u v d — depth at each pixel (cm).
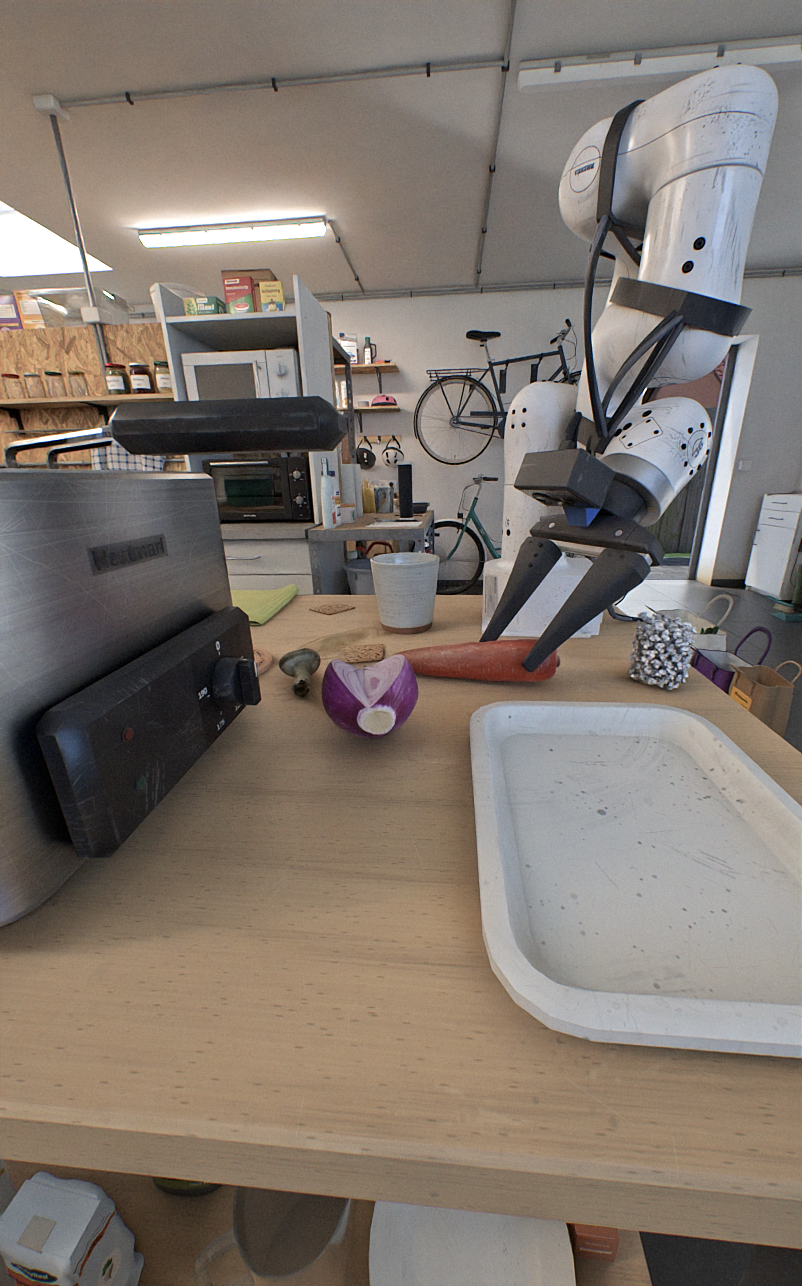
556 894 20.6
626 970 17.4
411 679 32.1
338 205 263.5
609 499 40.2
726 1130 13.3
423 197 257.7
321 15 155.2
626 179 37.9
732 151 32.4
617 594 37.0
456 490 434.8
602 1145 13.1
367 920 19.9
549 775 28.7
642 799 26.4
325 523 174.0
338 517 185.7
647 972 17.3
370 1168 13.4
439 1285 45.0
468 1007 16.5
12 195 248.1
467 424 381.5
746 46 167.4
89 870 22.7
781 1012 14.4
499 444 418.5
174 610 27.7
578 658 47.5
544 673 39.8
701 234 34.4
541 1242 46.9
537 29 161.7
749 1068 14.7
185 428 20.1
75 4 150.0
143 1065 15.1
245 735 34.5
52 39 161.6
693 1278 63.8
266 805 27.0
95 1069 15.0
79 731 18.3
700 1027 14.1
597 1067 14.8
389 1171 13.4
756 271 361.7
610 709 33.4
